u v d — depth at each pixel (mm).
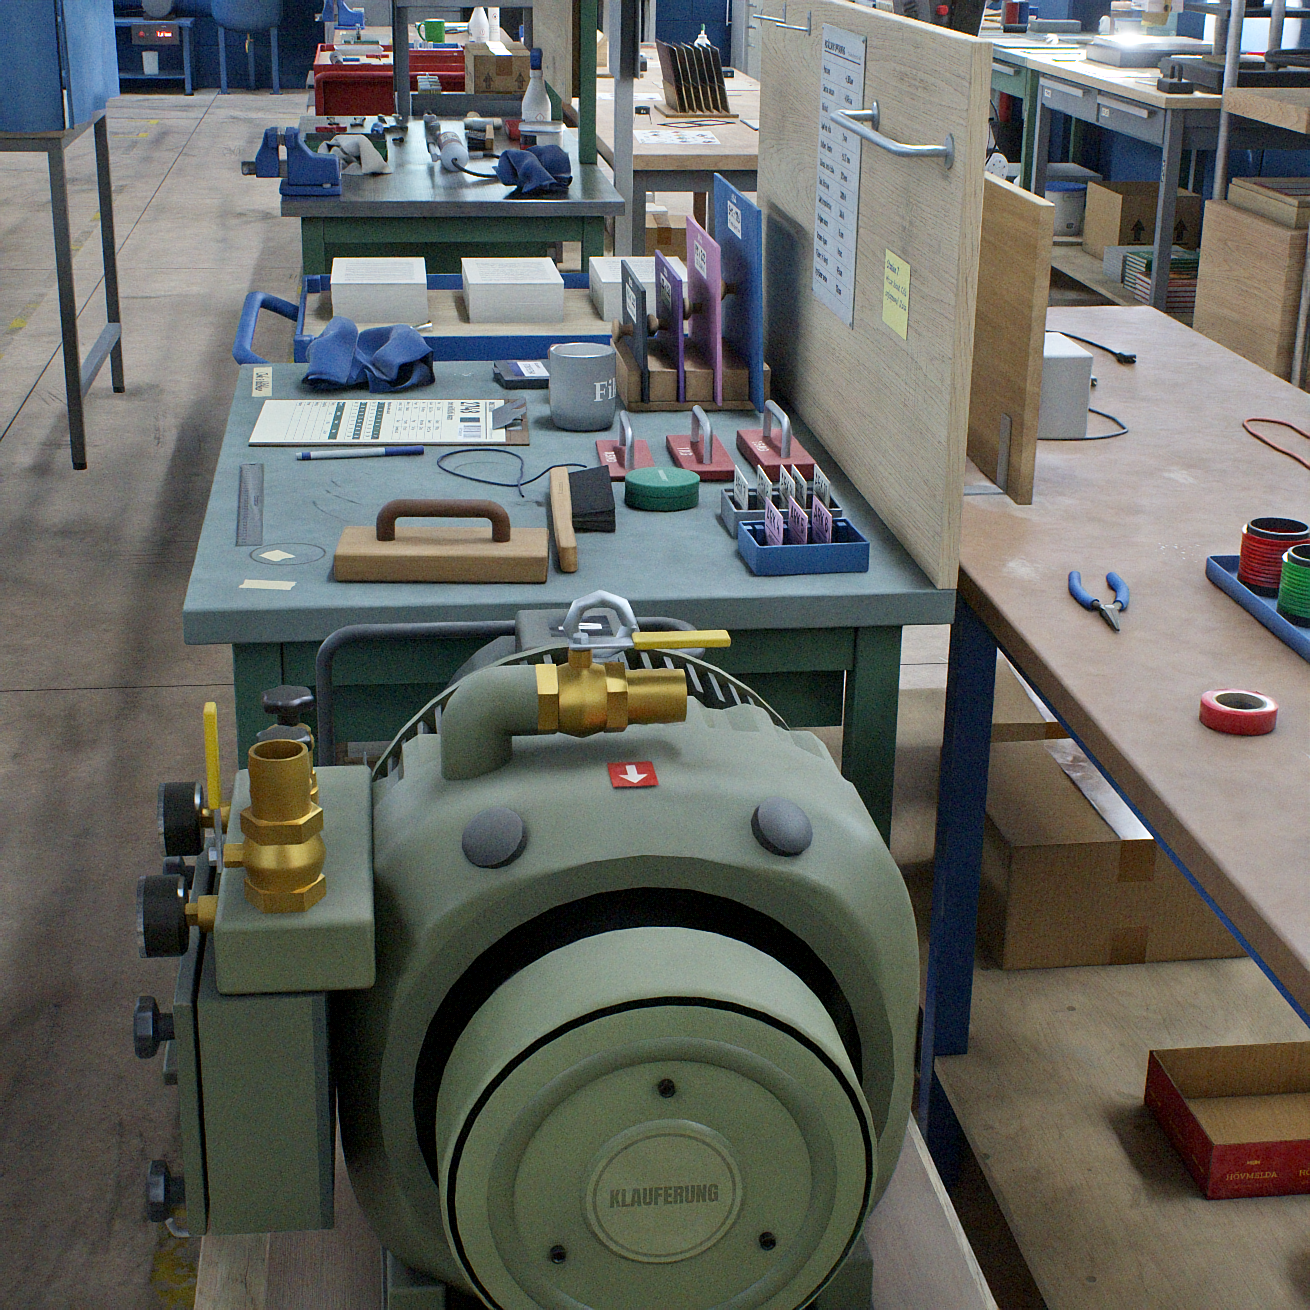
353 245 5581
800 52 2614
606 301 3225
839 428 2455
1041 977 2794
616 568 2092
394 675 2052
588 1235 1326
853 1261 1520
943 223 1984
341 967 1346
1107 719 1846
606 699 1436
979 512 2442
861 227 2316
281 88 15812
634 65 4845
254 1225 1401
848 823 1432
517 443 2529
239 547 2136
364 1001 1408
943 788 2512
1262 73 6817
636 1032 1282
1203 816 1658
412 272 3262
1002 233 2498
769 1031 1296
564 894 1375
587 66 5058
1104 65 7843
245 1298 1789
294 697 1462
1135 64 7739
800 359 2668
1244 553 2167
